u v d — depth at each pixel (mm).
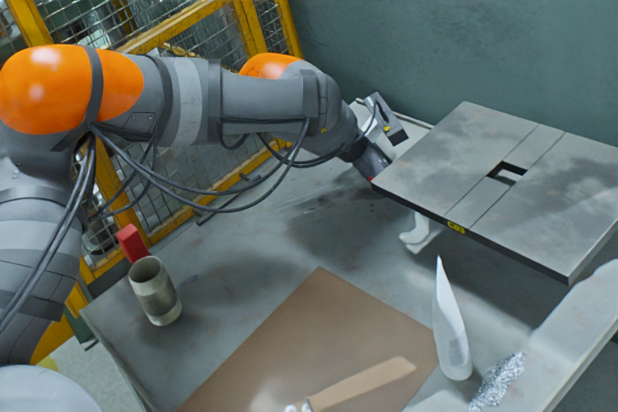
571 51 975
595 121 1004
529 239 830
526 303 905
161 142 953
